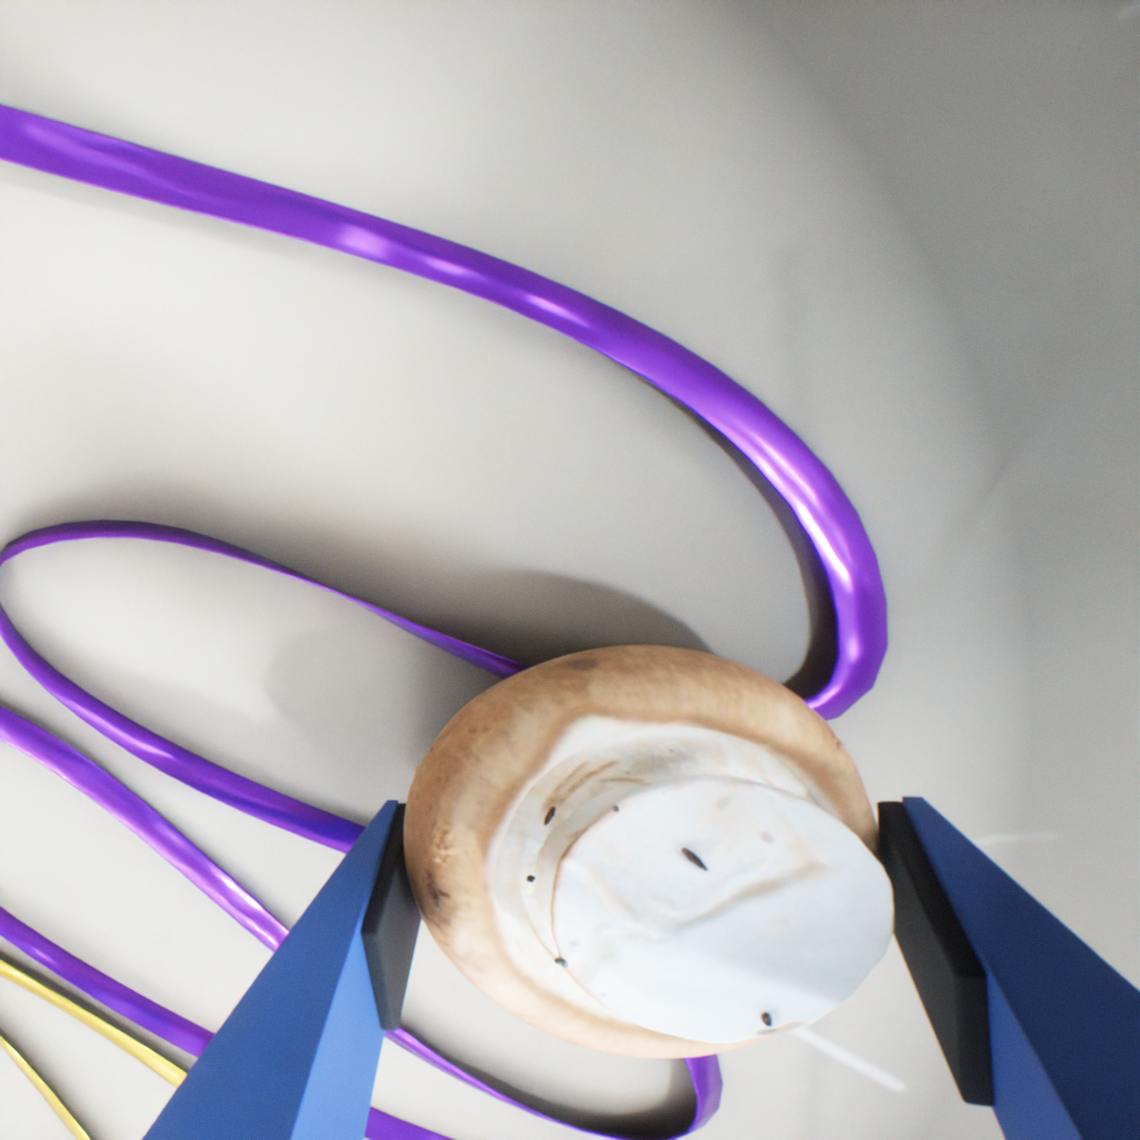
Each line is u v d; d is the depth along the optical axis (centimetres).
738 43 11.6
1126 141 11.4
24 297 14.1
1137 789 14.2
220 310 13.6
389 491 14.2
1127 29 11.1
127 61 12.6
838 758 12.7
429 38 12.0
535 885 12.8
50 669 16.6
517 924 13.0
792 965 11.7
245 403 14.1
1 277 14.0
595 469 13.6
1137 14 11.0
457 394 13.5
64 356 14.3
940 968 11.1
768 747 12.6
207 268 13.4
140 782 17.4
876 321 12.4
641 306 12.7
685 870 11.7
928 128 11.6
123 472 14.9
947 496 13.1
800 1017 11.9
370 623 15.2
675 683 12.6
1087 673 13.7
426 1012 18.3
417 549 14.5
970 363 12.4
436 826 13.2
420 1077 19.0
